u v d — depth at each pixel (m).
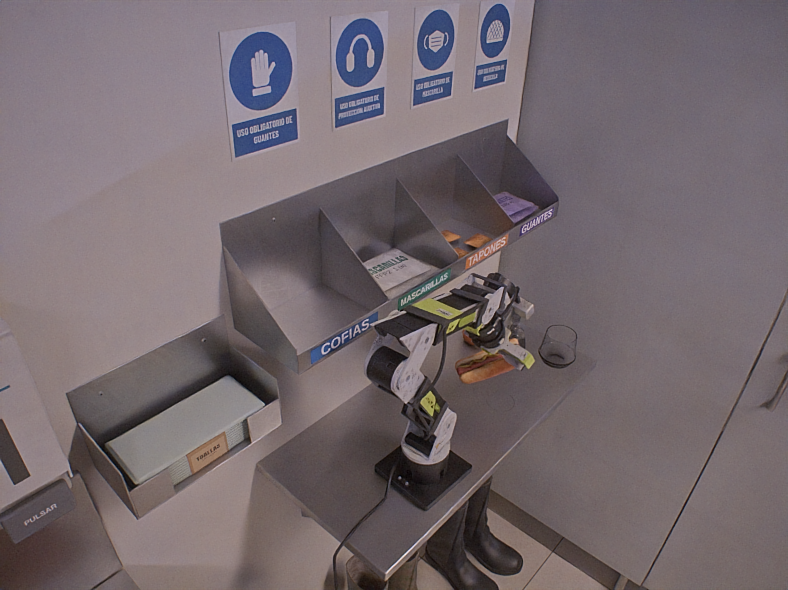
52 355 0.753
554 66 1.311
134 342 0.848
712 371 1.348
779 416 1.274
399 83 1.059
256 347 1.052
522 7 1.252
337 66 0.929
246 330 0.963
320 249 1.074
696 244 1.257
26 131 0.621
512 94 1.363
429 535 1.075
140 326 0.845
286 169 0.941
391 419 1.300
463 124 1.262
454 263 1.127
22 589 0.835
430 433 1.040
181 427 0.891
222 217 0.882
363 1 0.916
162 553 1.071
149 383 0.895
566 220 1.456
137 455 0.840
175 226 0.825
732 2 1.017
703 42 1.082
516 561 1.932
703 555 1.572
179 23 0.707
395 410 1.324
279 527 1.345
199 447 0.865
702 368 1.362
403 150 1.145
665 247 1.309
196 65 0.749
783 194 1.095
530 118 1.408
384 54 0.997
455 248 1.234
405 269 1.125
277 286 1.028
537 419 1.317
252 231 0.935
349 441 1.242
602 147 1.315
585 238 1.440
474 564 1.975
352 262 1.028
